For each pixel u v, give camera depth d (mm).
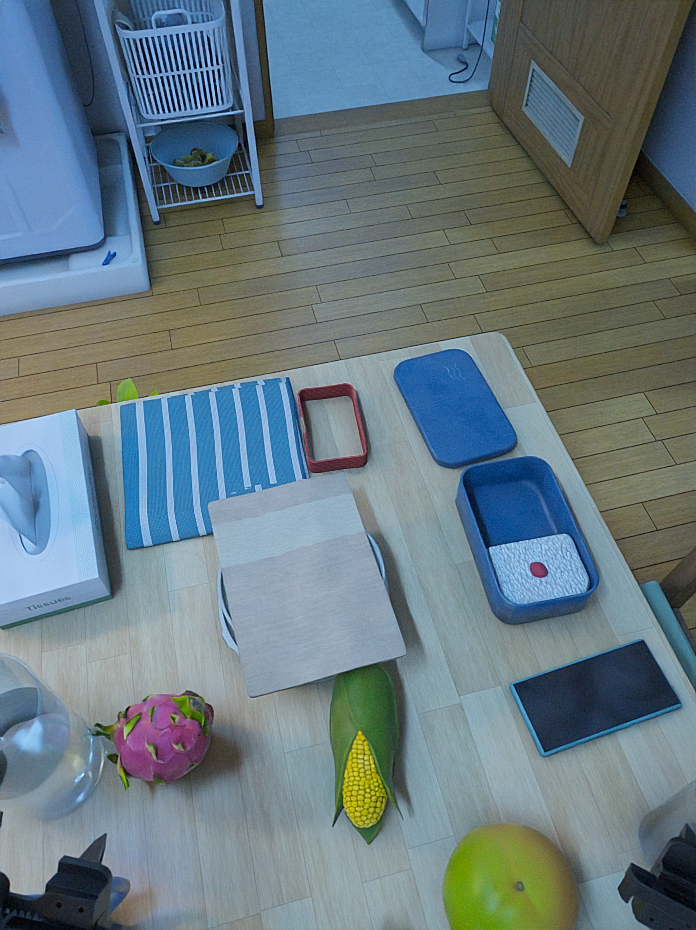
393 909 585
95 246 2019
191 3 2077
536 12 2176
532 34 2223
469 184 2338
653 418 1771
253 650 640
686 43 2036
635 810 626
